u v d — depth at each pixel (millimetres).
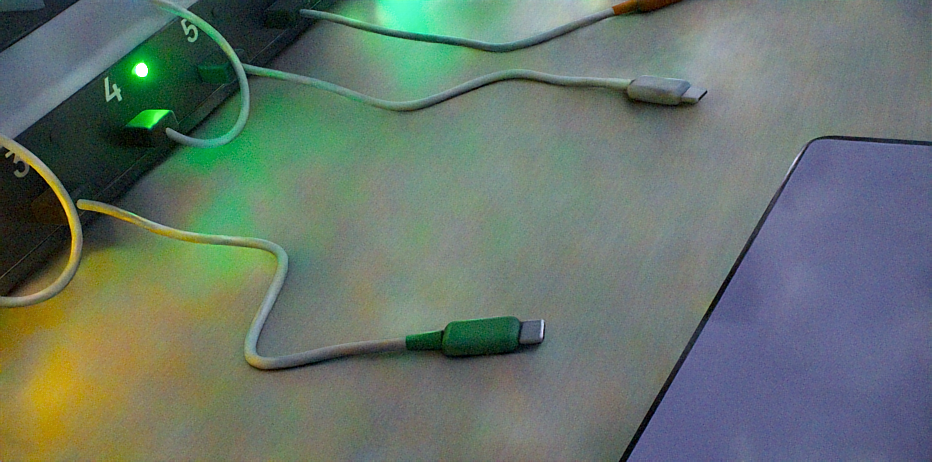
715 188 346
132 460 300
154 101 438
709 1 459
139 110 431
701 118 383
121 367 337
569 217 350
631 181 360
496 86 438
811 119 366
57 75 405
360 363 313
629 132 386
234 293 357
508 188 373
